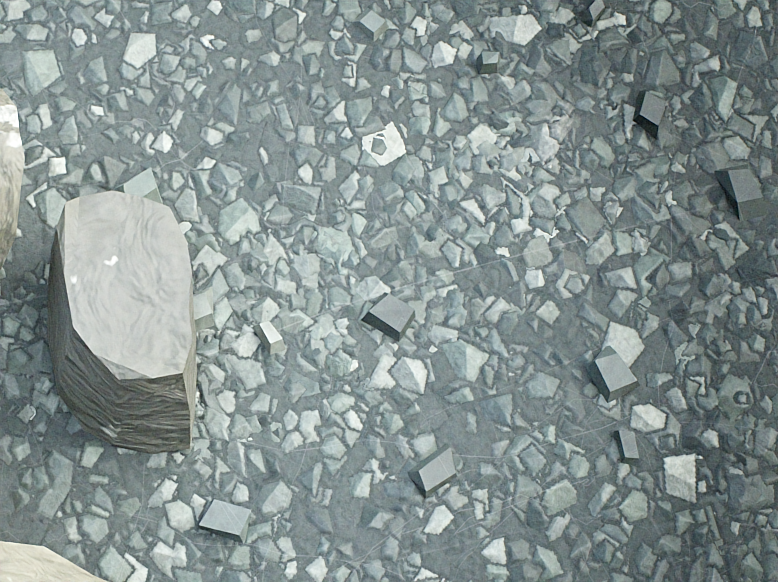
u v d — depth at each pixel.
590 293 0.680
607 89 0.701
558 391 0.671
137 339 0.620
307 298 0.677
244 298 0.676
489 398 0.669
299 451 0.663
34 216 0.682
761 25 0.709
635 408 0.670
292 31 0.703
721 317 0.679
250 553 0.653
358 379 0.670
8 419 0.663
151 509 0.656
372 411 0.667
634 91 0.701
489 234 0.685
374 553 0.654
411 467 0.662
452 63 0.702
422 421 0.666
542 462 0.664
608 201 0.689
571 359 0.674
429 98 0.698
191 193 0.686
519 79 0.701
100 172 0.687
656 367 0.674
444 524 0.657
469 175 0.690
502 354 0.673
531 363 0.673
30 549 0.608
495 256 0.683
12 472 0.658
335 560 0.653
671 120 0.698
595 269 0.683
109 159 0.688
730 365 0.675
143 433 0.649
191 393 0.644
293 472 0.661
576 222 0.687
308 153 0.691
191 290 0.628
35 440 0.661
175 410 0.636
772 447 0.667
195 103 0.695
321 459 0.662
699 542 0.658
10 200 0.609
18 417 0.663
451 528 0.657
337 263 0.681
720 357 0.675
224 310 0.675
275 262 0.680
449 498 0.660
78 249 0.628
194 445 0.662
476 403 0.669
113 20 0.702
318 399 0.667
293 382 0.669
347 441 0.664
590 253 0.684
